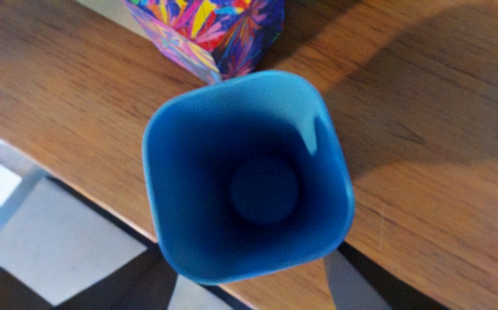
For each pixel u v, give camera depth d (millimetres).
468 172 183
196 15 149
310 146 129
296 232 131
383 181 187
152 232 195
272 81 105
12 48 232
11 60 230
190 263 98
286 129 144
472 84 193
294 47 210
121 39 225
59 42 229
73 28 231
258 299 181
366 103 197
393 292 78
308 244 102
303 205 166
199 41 147
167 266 102
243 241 141
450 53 198
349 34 208
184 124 117
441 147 188
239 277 90
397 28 205
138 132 209
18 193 835
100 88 219
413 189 185
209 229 133
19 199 831
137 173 204
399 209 183
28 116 220
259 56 205
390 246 180
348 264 94
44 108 220
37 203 717
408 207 183
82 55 225
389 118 194
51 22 233
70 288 672
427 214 181
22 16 237
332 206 109
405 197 184
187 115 114
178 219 109
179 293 647
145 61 219
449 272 174
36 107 221
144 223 197
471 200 180
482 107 190
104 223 692
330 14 212
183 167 127
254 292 182
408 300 75
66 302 74
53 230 700
